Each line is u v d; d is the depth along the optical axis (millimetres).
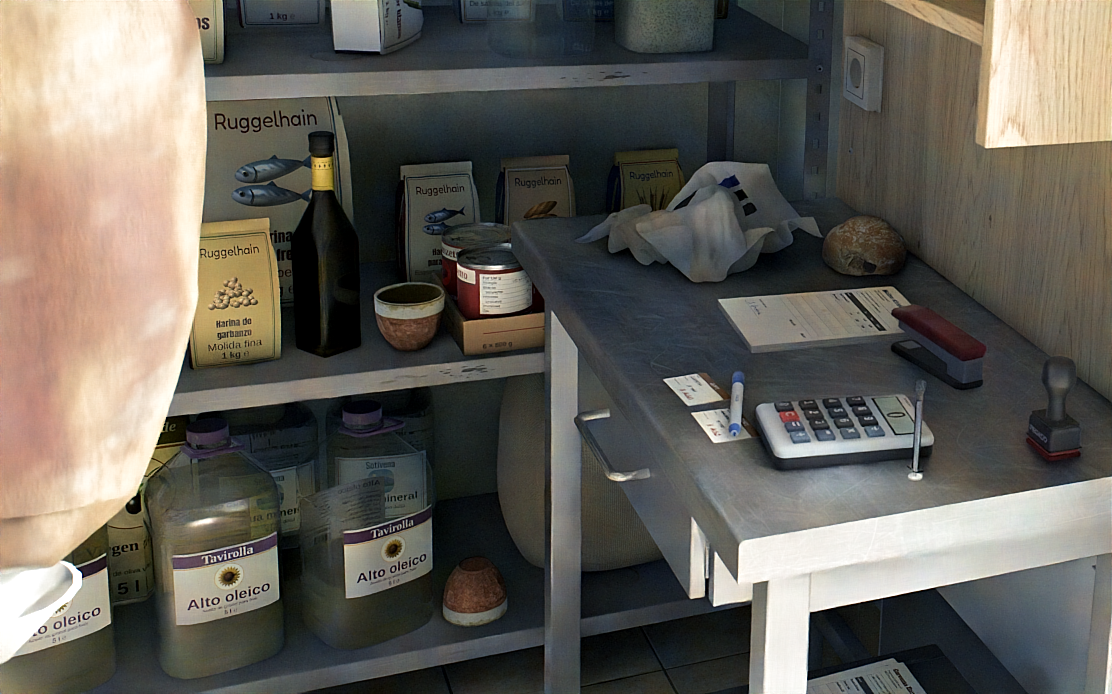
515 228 2103
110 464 1051
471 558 2410
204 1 2031
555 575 2204
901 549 1438
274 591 2242
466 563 2401
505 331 2266
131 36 992
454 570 2387
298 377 2141
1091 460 1558
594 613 2430
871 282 1994
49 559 1049
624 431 1792
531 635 2383
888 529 1427
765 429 1526
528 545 2507
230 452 2167
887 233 2018
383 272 2535
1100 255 1692
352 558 2253
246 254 2138
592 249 2036
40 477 1020
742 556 1365
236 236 2143
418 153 2573
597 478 2460
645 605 2462
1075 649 1918
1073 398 1698
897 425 1547
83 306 1008
